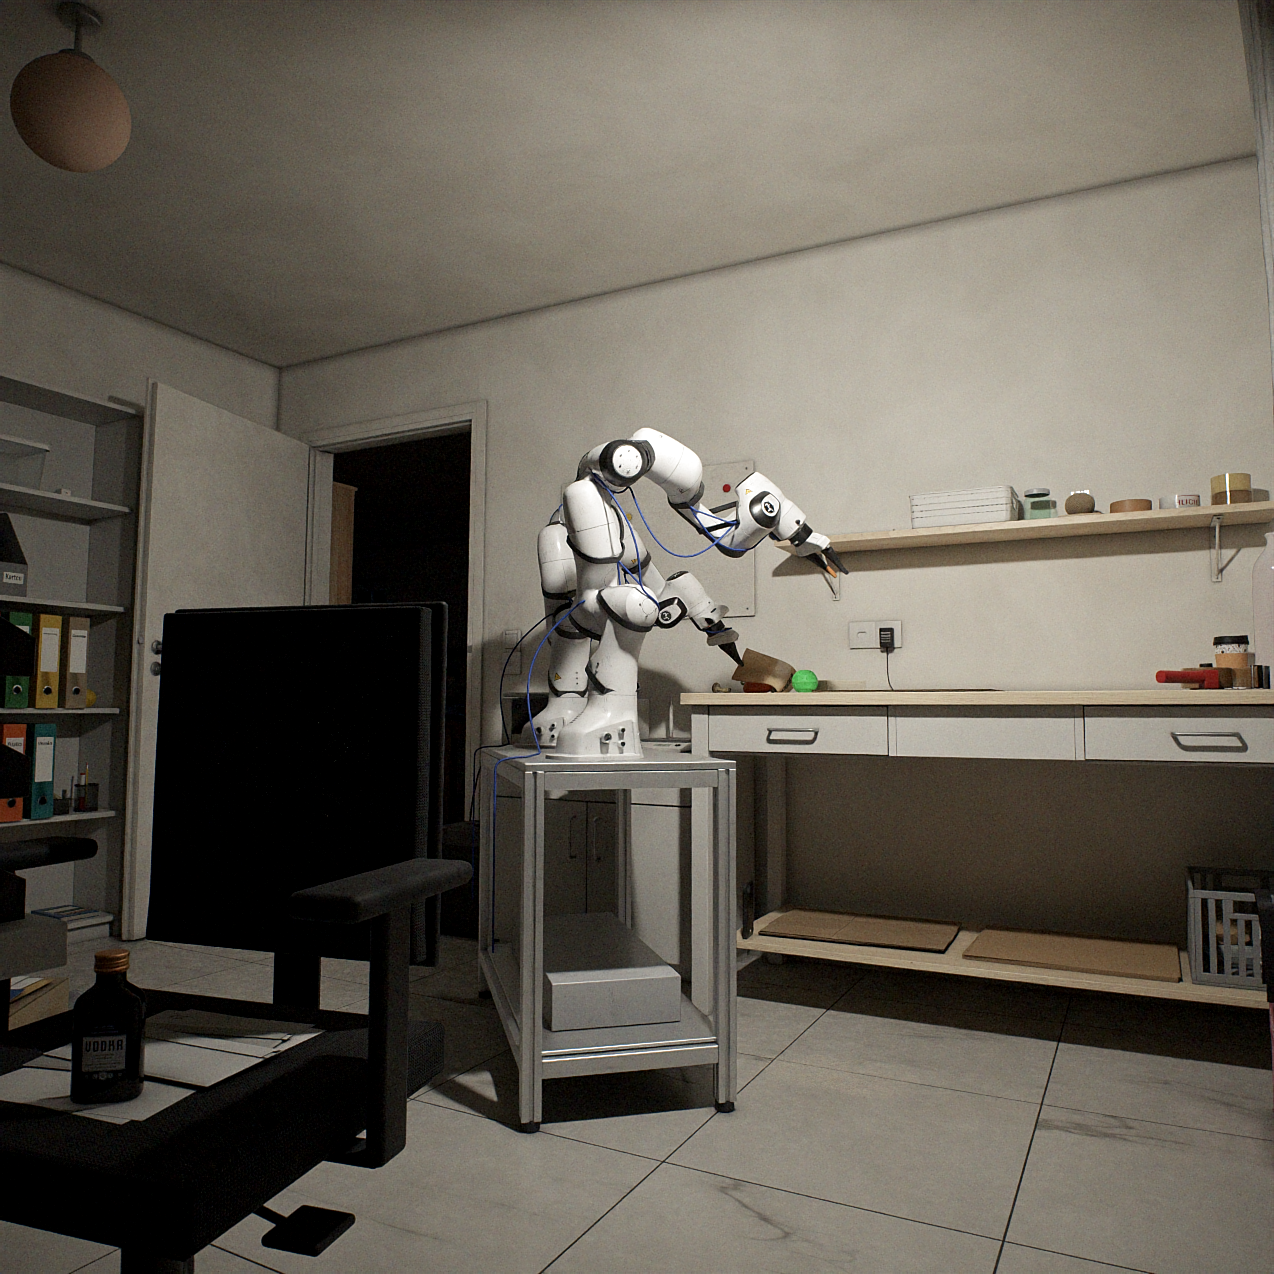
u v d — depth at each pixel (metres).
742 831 3.210
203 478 3.774
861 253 3.304
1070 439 2.947
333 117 2.623
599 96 2.537
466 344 4.089
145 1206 0.760
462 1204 1.611
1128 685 2.822
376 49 2.346
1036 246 3.034
